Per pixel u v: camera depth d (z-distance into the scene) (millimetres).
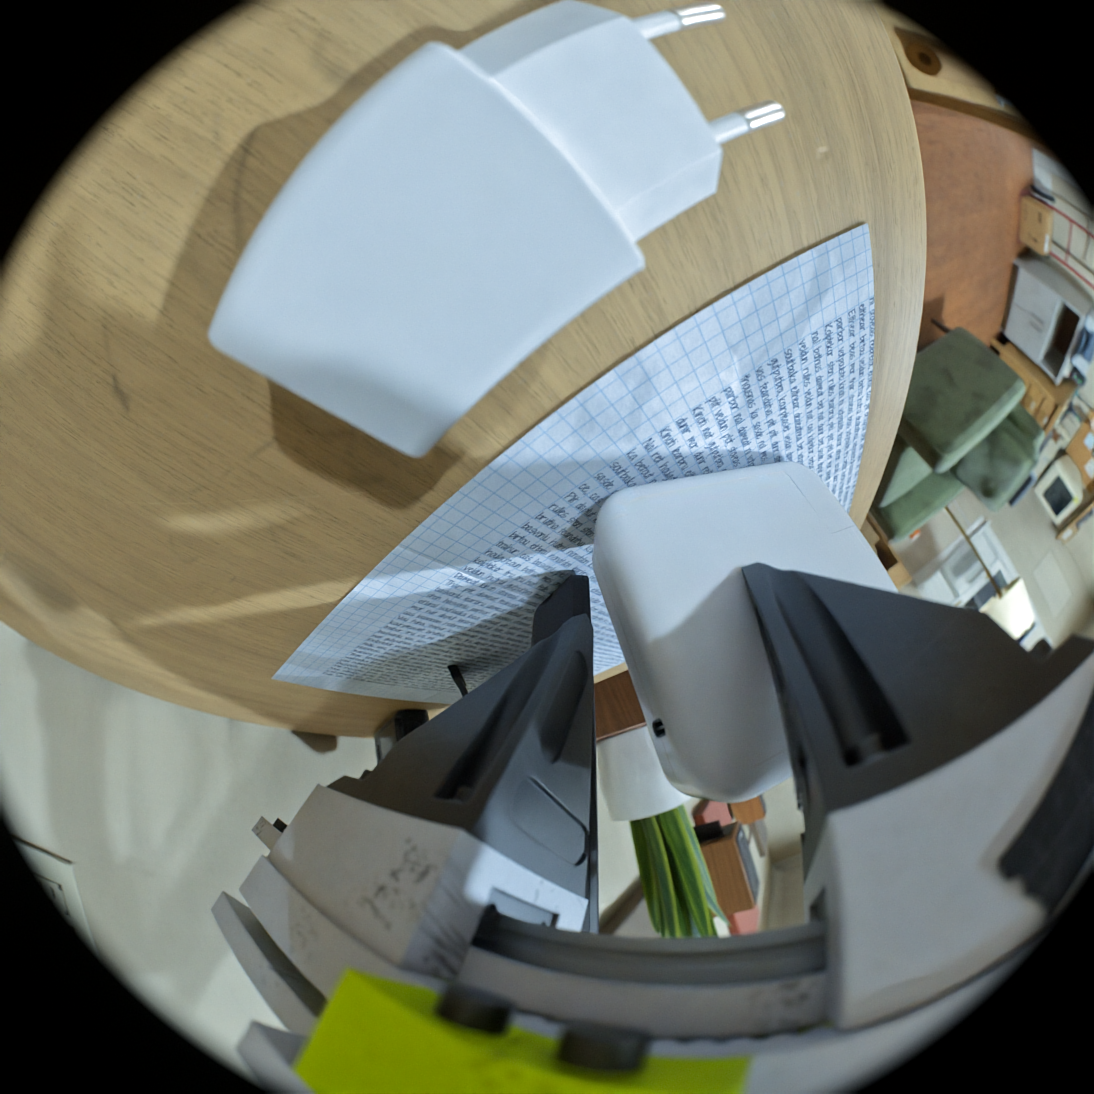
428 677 184
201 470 52
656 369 68
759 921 929
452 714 65
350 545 87
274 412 51
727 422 85
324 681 160
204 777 157
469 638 152
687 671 63
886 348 72
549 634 114
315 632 117
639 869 402
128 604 68
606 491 96
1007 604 872
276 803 205
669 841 391
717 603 72
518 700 68
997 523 1534
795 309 59
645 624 71
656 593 73
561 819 51
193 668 119
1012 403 552
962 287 677
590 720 73
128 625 76
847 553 78
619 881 520
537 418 73
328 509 75
